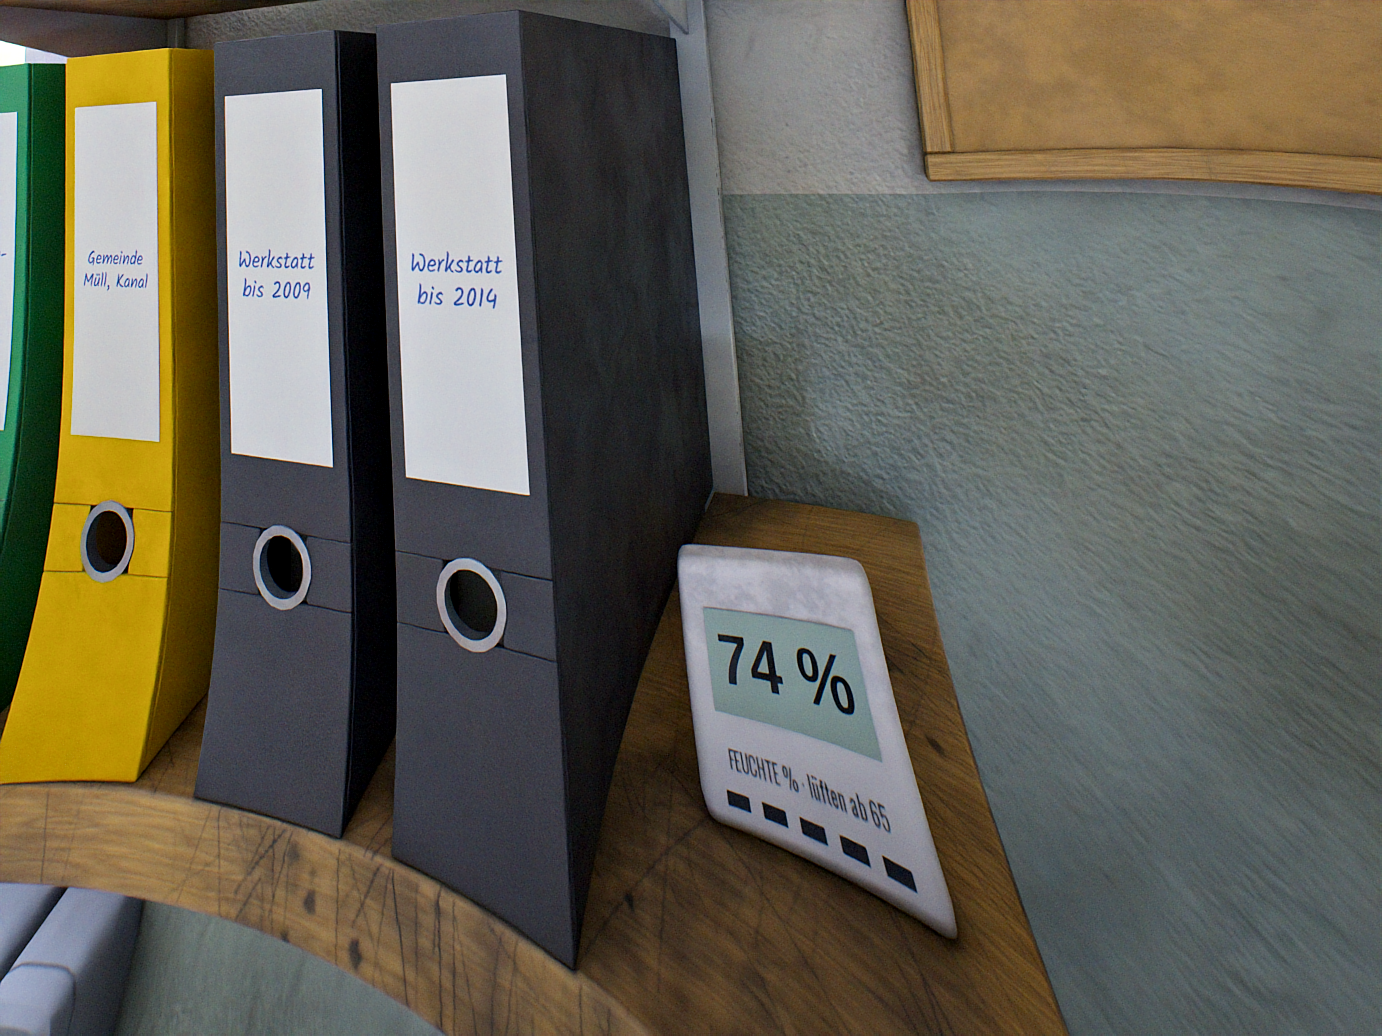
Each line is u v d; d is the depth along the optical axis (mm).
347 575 366
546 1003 321
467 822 336
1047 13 526
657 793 358
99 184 445
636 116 501
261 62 410
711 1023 311
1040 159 517
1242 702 499
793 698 343
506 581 336
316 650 368
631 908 329
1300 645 492
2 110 481
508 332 345
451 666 343
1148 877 513
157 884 385
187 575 417
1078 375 518
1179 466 502
